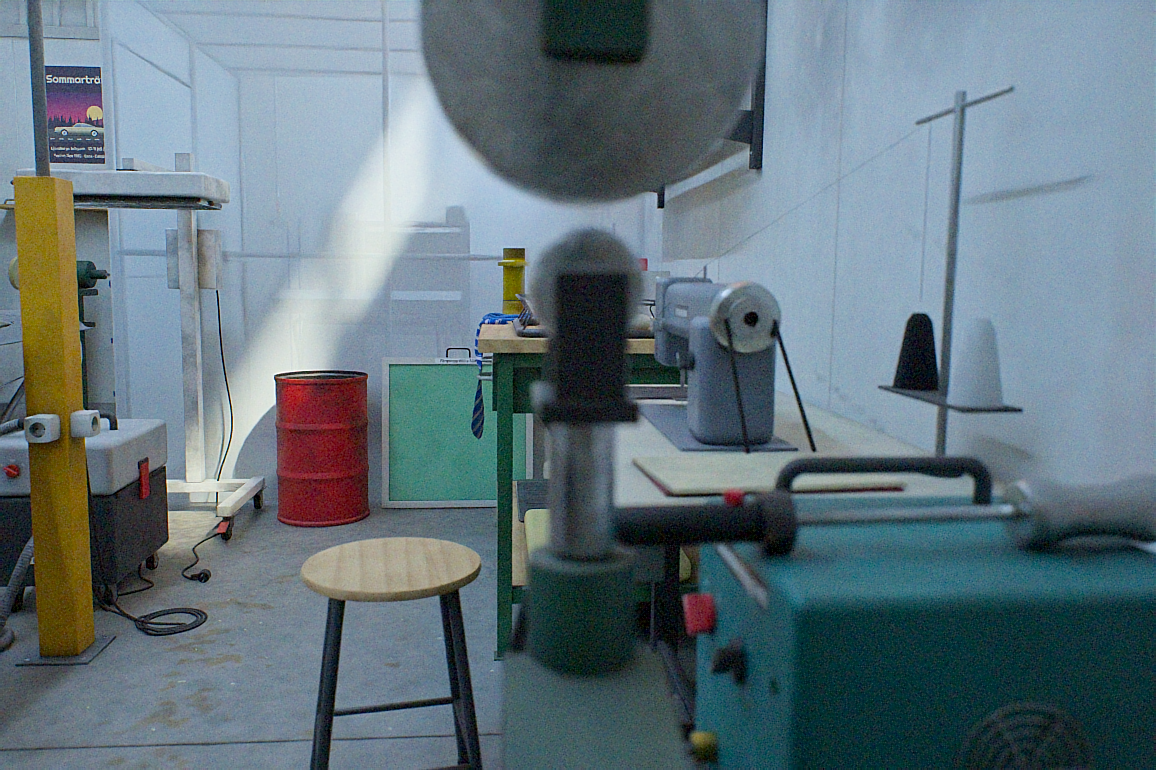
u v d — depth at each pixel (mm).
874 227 1623
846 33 1755
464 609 2783
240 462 4007
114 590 2768
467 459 3998
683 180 3280
